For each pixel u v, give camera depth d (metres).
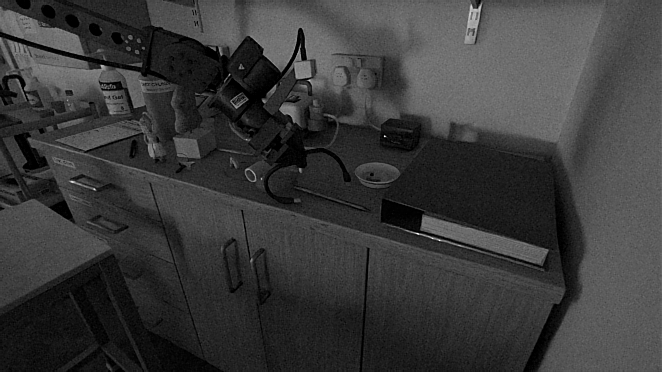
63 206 1.811
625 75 0.462
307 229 0.593
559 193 0.668
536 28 0.721
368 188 0.666
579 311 0.429
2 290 0.581
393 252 0.529
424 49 0.838
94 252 0.670
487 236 0.487
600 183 0.460
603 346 0.346
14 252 0.670
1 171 2.474
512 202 0.537
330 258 0.622
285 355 0.858
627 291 0.324
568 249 0.531
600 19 0.666
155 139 0.747
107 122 1.039
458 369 0.605
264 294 0.775
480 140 0.876
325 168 0.747
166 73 0.474
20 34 1.585
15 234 0.722
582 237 0.481
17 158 2.240
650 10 0.428
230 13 1.036
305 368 0.842
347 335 0.705
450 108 0.873
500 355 0.548
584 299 0.422
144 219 0.867
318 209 0.599
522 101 0.794
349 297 0.648
